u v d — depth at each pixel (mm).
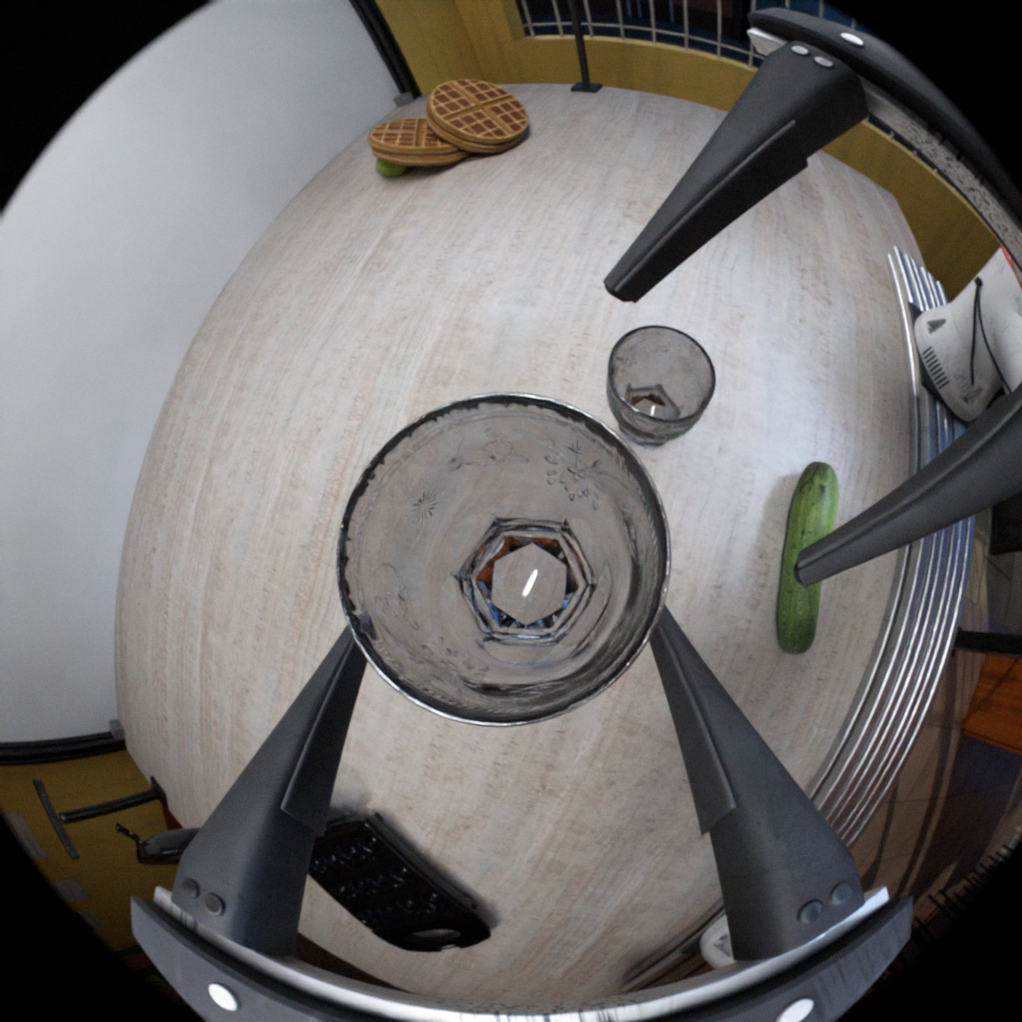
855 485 285
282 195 508
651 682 301
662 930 235
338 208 483
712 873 246
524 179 413
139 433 468
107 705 423
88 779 357
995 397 698
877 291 296
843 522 284
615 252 367
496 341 373
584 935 253
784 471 303
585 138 415
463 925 244
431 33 513
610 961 232
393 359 394
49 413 241
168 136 165
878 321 294
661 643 86
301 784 51
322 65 295
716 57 472
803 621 248
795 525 269
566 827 289
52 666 270
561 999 217
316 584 371
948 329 178
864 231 307
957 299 149
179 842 111
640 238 59
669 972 182
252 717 368
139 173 173
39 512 256
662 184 374
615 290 67
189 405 475
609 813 285
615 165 393
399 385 386
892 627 241
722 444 318
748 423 316
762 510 303
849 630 267
